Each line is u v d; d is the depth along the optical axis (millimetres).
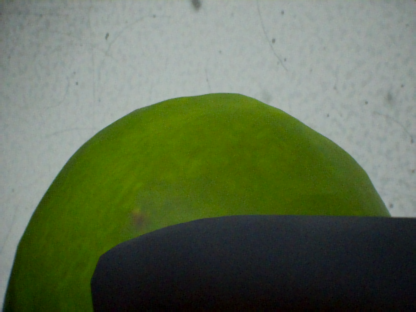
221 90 1493
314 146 142
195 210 129
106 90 1587
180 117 142
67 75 1623
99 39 1599
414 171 1350
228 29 1493
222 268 66
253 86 1469
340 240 57
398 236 53
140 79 1559
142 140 138
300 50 1438
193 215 129
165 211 129
